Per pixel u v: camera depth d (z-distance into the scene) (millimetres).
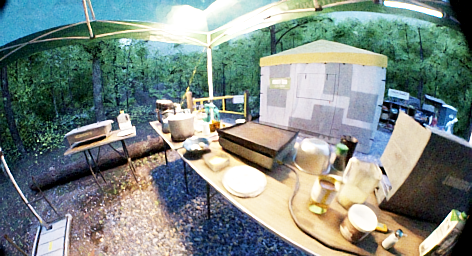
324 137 2406
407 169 154
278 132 839
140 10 791
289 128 3036
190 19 1199
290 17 788
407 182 144
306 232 277
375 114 1474
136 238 714
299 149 636
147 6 786
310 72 2286
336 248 196
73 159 1686
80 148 823
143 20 935
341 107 1988
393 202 186
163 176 1602
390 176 239
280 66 2768
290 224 324
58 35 355
